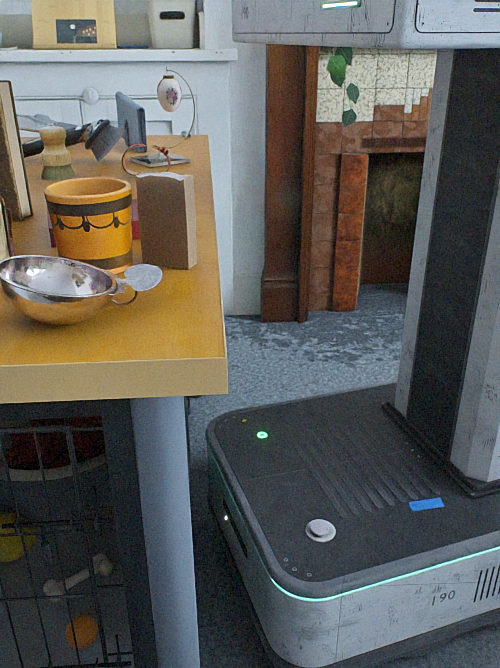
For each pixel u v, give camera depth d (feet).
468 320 3.219
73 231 2.028
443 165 3.226
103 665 2.714
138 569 2.501
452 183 3.178
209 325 1.770
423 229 3.485
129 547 2.442
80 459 4.528
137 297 1.959
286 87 6.334
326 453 3.738
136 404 1.816
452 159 3.150
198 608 3.753
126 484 2.302
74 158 4.137
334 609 2.912
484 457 3.352
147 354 1.612
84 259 2.076
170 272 2.163
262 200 7.092
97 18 6.317
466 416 3.361
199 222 2.732
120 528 2.393
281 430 3.963
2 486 4.087
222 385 1.631
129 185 2.106
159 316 1.828
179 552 2.076
